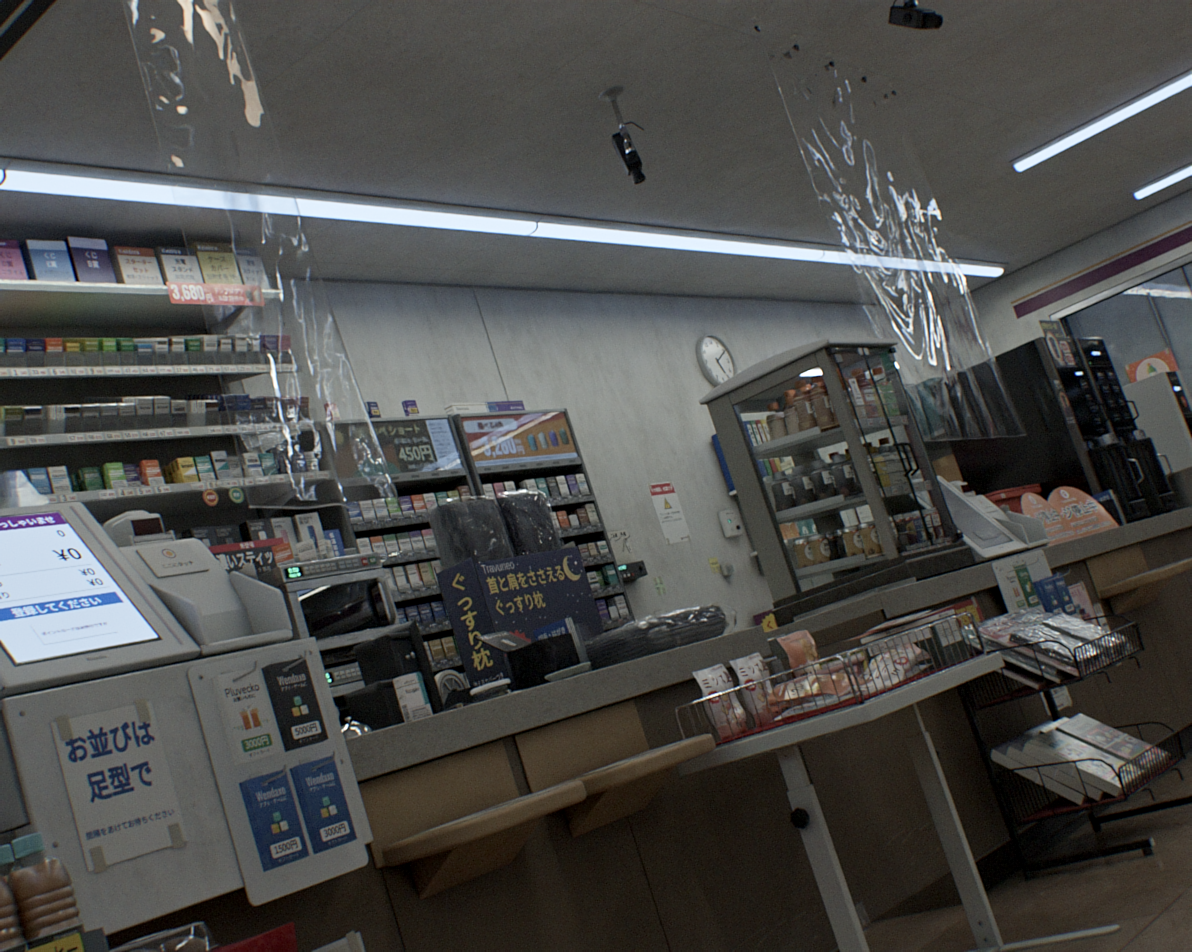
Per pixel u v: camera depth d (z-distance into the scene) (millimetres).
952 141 6920
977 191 7889
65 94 4031
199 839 2140
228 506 5206
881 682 3006
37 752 2004
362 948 2381
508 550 3632
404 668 3224
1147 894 3301
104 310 4979
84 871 1996
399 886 2479
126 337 5208
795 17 5049
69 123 4188
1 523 2300
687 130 5734
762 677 3204
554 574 3689
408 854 2433
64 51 3827
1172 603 5584
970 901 3246
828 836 2887
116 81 4051
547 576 3667
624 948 2820
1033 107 6814
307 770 2287
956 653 3181
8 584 2194
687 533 7295
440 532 3571
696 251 7321
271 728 2265
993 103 6580
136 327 5226
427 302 6458
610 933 2806
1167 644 5404
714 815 3155
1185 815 4097
